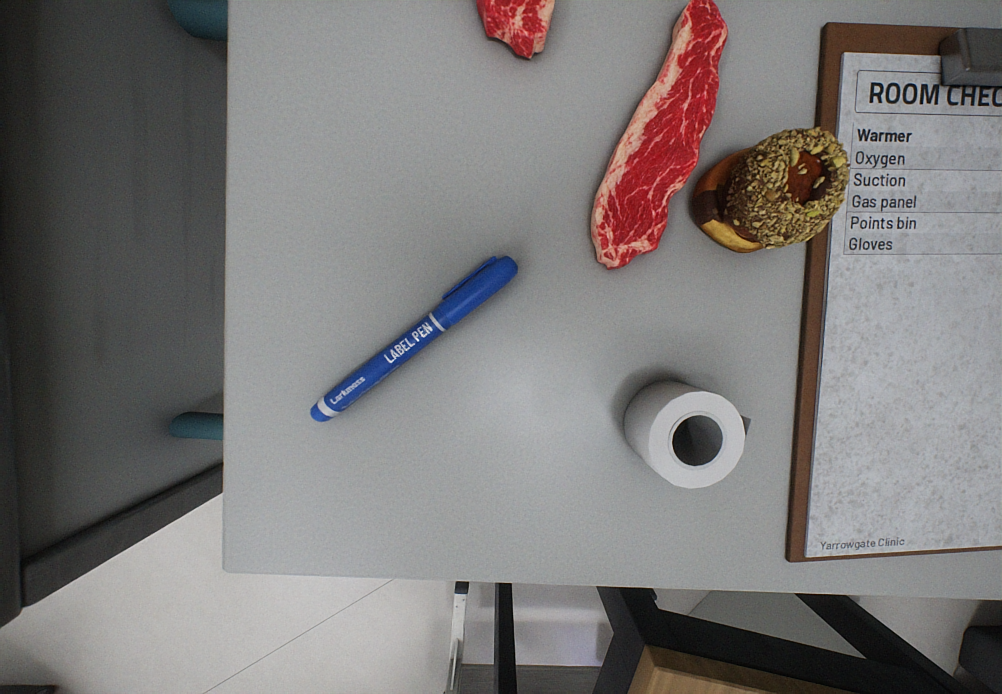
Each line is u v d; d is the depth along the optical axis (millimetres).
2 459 122
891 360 149
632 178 129
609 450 150
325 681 1115
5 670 1045
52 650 1048
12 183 124
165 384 188
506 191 136
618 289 143
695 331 147
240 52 125
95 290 152
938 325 149
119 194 158
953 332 149
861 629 306
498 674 473
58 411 143
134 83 160
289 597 1079
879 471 154
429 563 150
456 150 134
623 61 134
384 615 1106
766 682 203
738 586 161
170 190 182
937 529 159
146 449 181
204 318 209
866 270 144
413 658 1127
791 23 137
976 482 158
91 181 147
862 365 148
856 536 157
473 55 131
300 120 129
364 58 128
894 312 147
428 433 144
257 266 133
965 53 131
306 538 145
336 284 136
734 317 147
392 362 128
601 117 136
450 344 141
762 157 114
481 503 148
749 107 139
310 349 137
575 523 152
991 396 154
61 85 135
